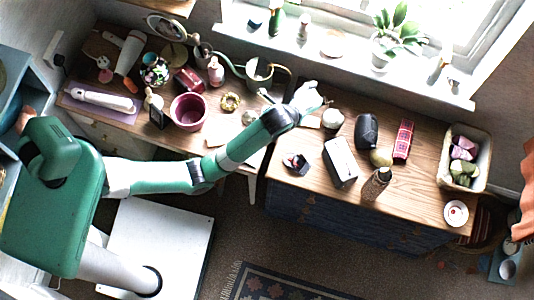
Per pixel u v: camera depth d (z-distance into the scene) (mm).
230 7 2018
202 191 1576
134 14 2146
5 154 1433
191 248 2276
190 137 2015
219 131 2026
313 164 1966
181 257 2258
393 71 1914
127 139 2230
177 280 2215
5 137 1486
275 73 2130
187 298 2183
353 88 2112
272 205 2430
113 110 2053
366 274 2518
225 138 2000
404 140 1953
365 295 2473
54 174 955
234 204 2664
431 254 2531
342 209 2089
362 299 2460
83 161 1093
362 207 1915
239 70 2134
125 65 2073
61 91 2089
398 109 2060
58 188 1066
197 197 2676
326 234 2604
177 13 1702
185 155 2048
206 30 2076
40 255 1004
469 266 2521
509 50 1509
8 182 1427
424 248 2302
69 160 969
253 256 2556
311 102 1500
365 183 1842
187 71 2035
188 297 2185
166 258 2255
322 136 2011
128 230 2302
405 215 1886
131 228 2307
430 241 2145
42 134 943
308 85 1579
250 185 2272
